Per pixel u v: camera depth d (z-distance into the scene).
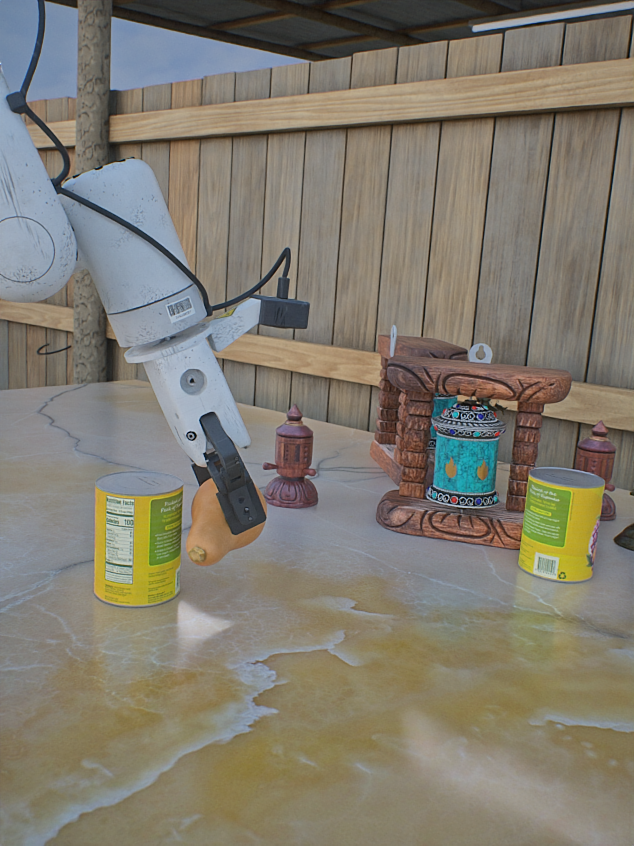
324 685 0.581
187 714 0.532
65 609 0.675
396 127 1.752
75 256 0.558
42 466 1.112
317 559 0.829
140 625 0.655
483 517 0.913
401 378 0.901
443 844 0.427
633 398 1.448
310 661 0.614
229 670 0.593
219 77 2.083
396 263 1.789
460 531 0.909
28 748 0.485
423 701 0.568
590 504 0.797
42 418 1.425
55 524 0.882
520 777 0.488
